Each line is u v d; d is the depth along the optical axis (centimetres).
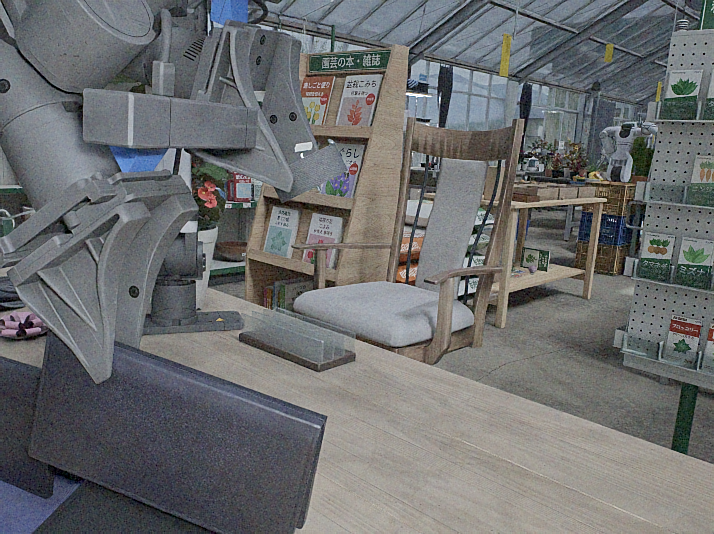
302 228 289.7
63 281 38.2
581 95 1337.7
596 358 328.4
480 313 217.7
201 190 94.6
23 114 36.5
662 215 171.3
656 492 54.7
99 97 30.1
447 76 955.3
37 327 83.9
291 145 54.2
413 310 198.8
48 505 47.7
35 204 37.3
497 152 219.3
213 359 80.6
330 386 74.0
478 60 1031.0
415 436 62.6
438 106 962.1
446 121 1015.1
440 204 236.1
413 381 77.0
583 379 296.8
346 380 76.1
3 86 36.5
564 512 50.8
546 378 295.3
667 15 1101.1
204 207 98.3
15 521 45.6
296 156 54.3
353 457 57.7
